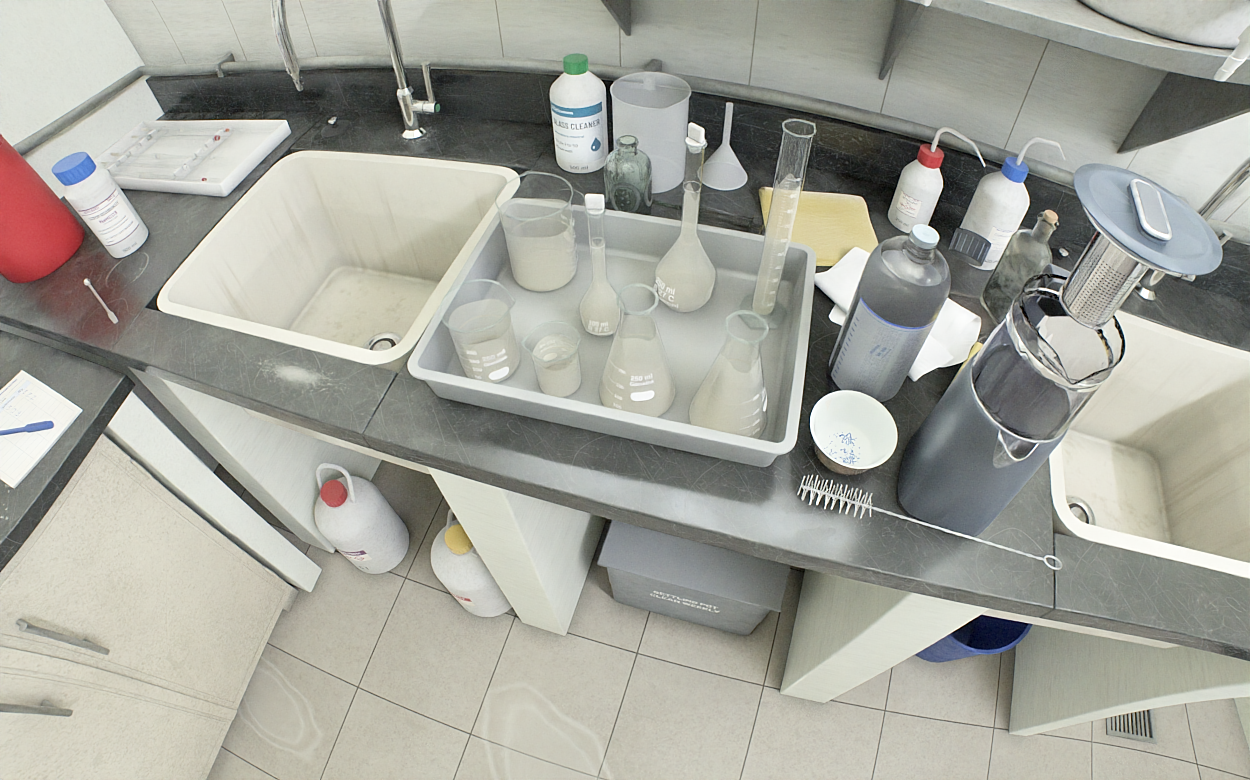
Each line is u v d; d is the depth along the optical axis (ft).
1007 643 3.714
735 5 2.461
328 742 4.091
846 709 4.241
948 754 3.974
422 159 3.111
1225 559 1.785
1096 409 2.976
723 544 1.991
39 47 2.913
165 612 3.203
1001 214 2.333
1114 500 2.921
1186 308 2.520
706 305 2.449
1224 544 2.360
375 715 4.235
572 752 4.127
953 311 2.301
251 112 3.623
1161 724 3.902
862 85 2.593
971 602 1.855
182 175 3.175
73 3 3.007
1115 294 1.102
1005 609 1.834
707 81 2.713
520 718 4.263
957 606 2.223
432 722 4.227
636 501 2.002
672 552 4.036
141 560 2.974
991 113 2.451
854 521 1.947
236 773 3.886
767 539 1.922
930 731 4.090
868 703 4.254
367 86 3.274
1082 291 1.162
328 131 3.308
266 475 3.936
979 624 4.416
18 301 2.663
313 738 4.100
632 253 2.603
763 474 2.049
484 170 3.024
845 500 1.944
